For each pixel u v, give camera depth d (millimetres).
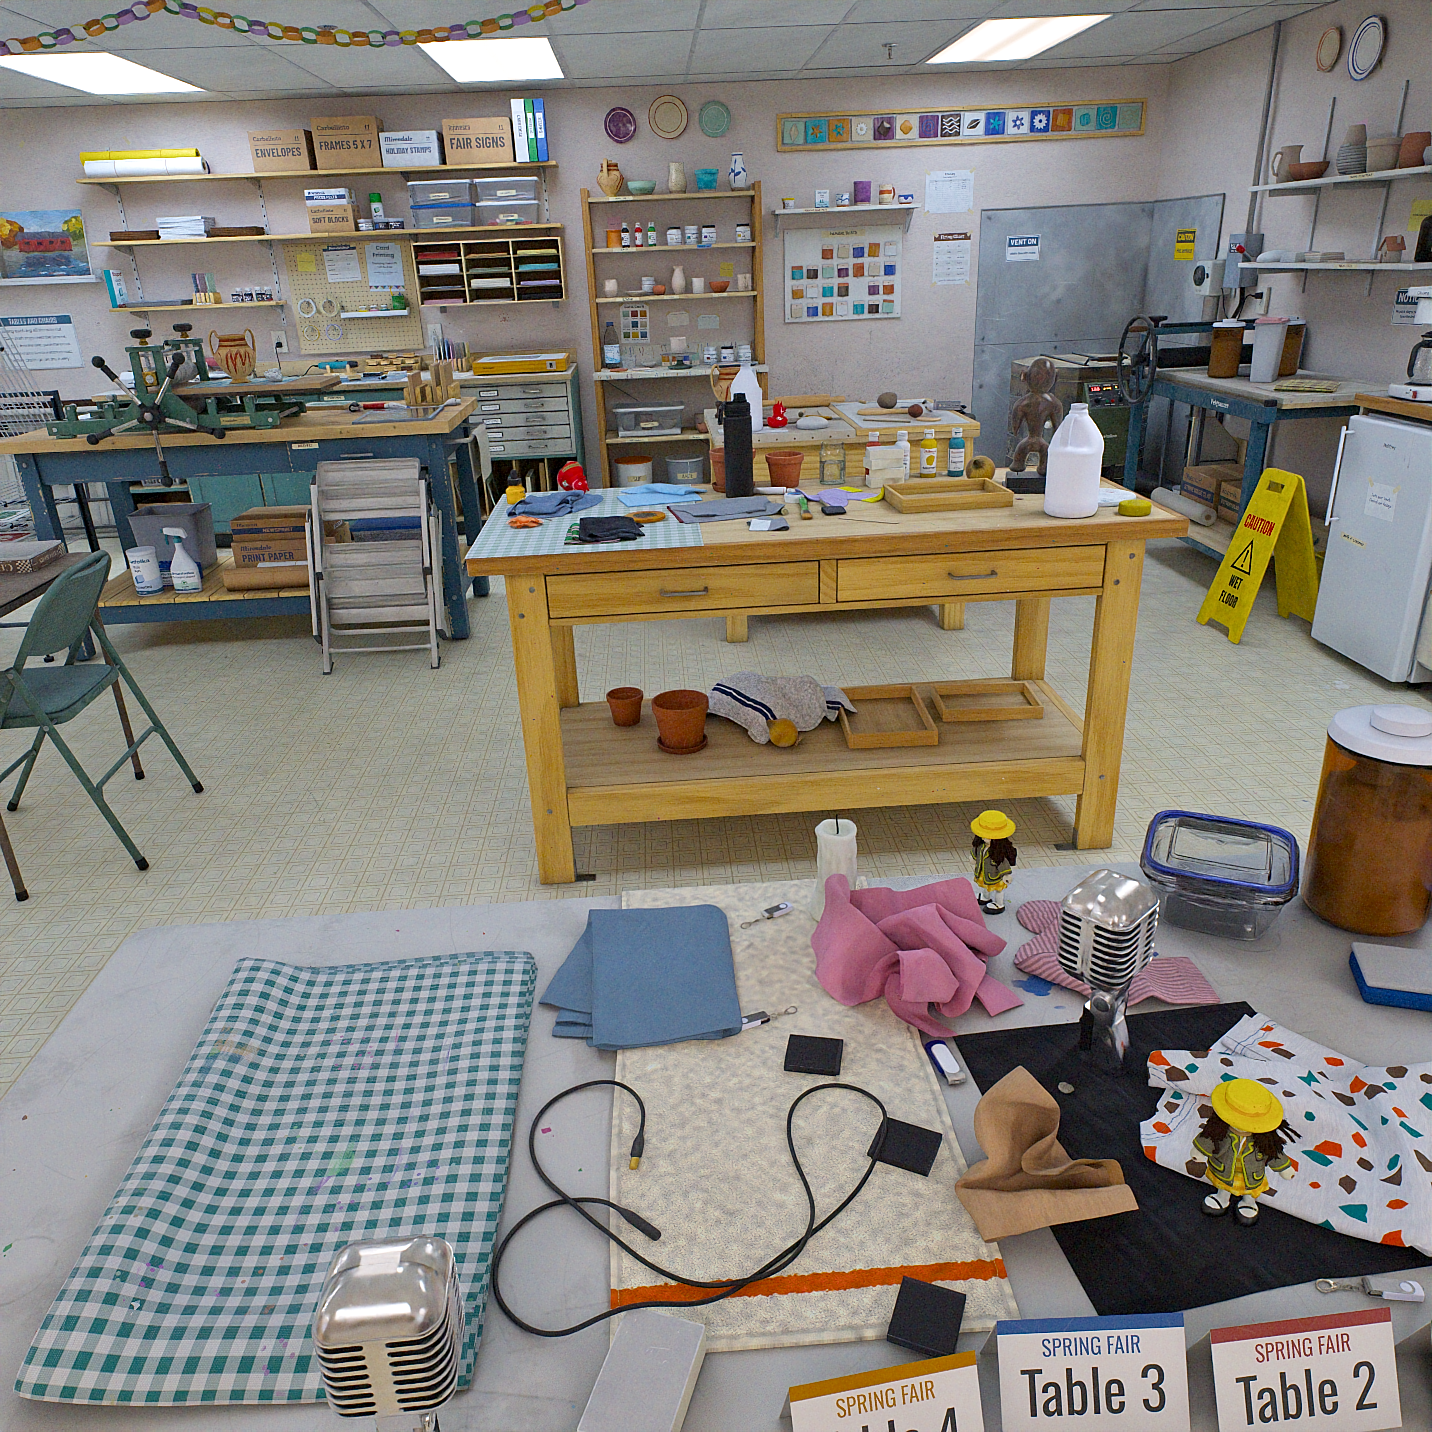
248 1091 1010
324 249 6287
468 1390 751
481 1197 891
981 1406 726
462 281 6404
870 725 2952
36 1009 2372
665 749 2851
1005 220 6431
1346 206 4725
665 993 1108
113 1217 856
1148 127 6303
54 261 6200
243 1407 748
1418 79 4255
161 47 4546
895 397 4553
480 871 2828
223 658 4494
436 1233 859
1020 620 3154
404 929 1276
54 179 6101
